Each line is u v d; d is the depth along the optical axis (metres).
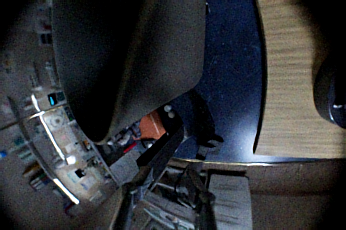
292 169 0.611
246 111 0.223
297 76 0.106
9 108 0.470
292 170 0.613
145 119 0.445
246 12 0.113
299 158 0.158
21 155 0.586
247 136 0.247
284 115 0.154
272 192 0.824
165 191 1.357
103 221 1.199
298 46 0.080
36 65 0.792
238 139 0.268
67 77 0.121
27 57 0.640
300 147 0.143
